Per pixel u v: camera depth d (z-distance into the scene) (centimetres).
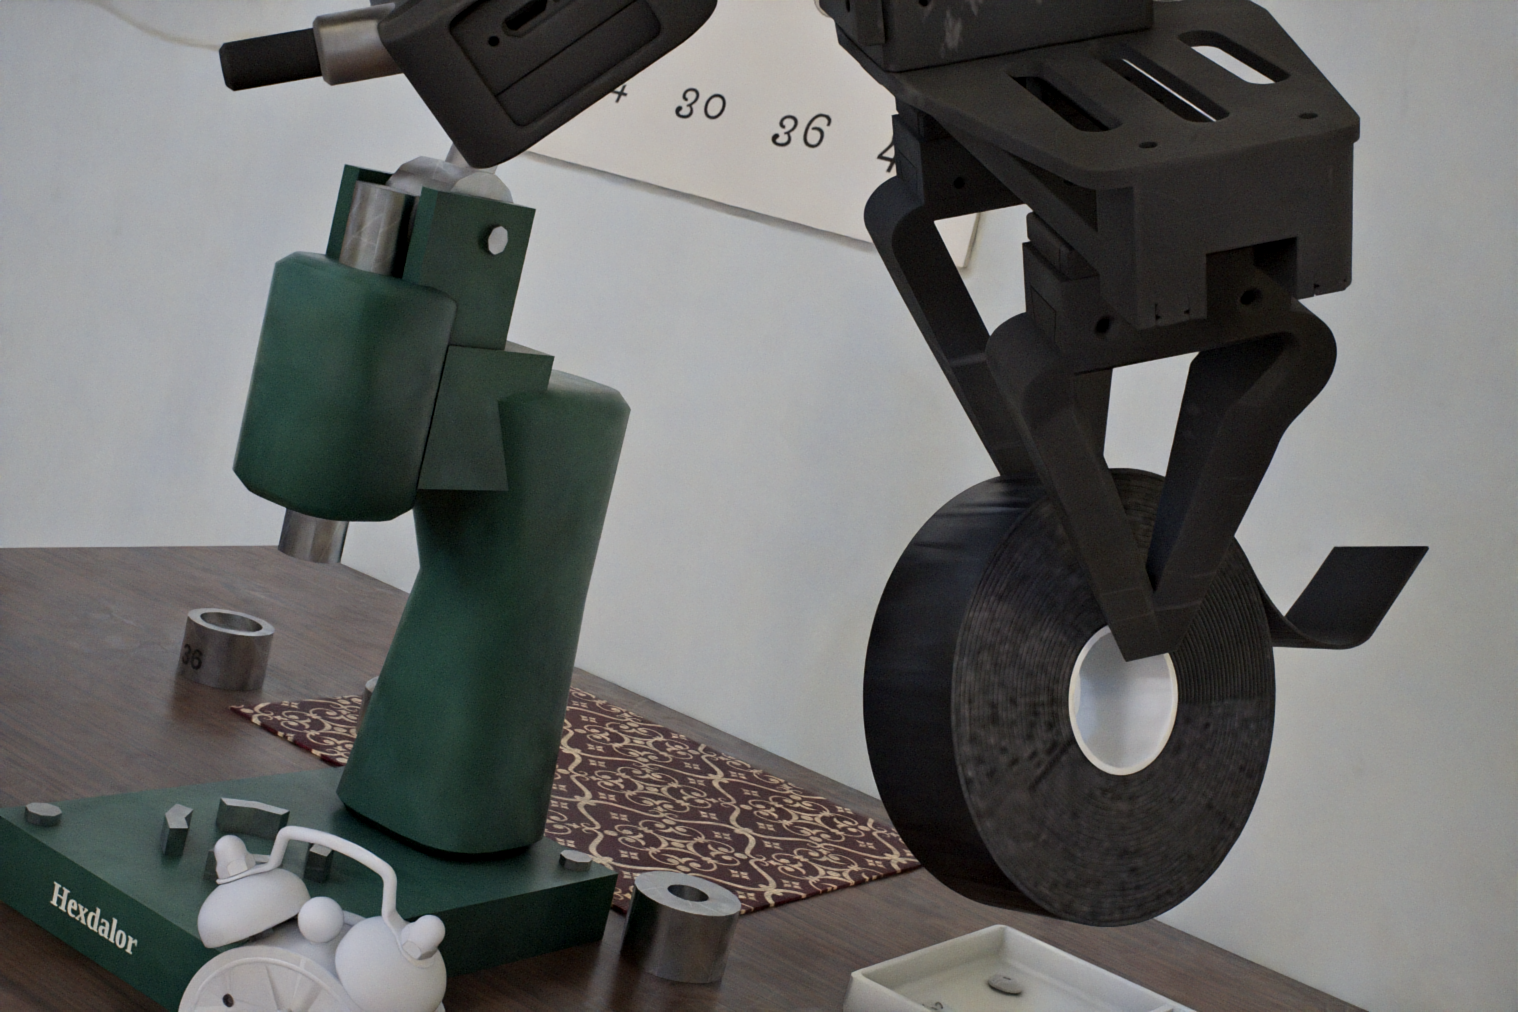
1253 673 42.0
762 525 95.7
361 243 57.3
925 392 91.1
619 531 100.2
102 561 97.0
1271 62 33.3
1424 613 79.1
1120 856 39.9
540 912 64.2
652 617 99.0
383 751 65.1
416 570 107.3
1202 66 33.5
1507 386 77.5
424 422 58.5
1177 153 30.1
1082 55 34.7
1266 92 32.0
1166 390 85.0
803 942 71.4
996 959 73.4
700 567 97.6
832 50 93.5
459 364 59.1
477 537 62.9
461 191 58.6
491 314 59.9
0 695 75.6
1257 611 42.2
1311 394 35.4
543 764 66.1
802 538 94.5
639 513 99.6
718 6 97.0
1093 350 34.0
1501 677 77.5
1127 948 79.0
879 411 92.4
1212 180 30.1
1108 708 42.1
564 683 66.4
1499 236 77.8
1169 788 40.6
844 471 93.3
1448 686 78.5
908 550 40.2
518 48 32.7
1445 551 78.7
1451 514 78.6
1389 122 80.1
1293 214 30.6
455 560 63.9
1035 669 38.8
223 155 115.8
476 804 64.2
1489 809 77.6
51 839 58.2
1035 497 39.0
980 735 38.0
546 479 63.0
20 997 53.5
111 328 120.7
